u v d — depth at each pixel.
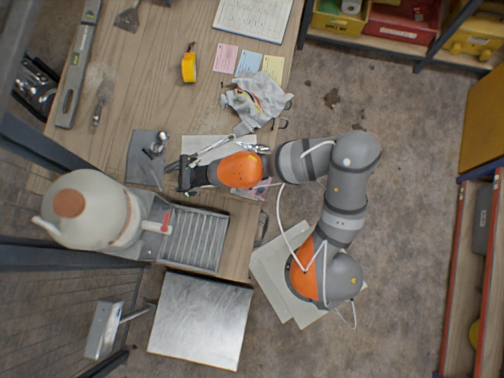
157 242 1.544
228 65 1.680
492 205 2.089
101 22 1.710
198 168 1.451
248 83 1.604
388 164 2.562
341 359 2.350
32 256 1.096
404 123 2.612
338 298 1.289
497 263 1.983
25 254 1.060
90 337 1.550
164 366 2.333
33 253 1.098
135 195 1.241
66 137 1.618
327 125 2.604
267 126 1.636
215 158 1.457
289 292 1.688
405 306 2.407
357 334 2.376
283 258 1.713
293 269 1.316
